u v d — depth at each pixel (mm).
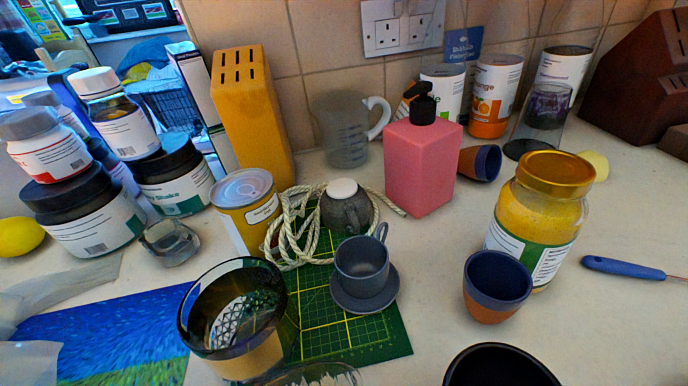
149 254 430
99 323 349
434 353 288
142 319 347
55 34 2415
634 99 504
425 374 275
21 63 1819
